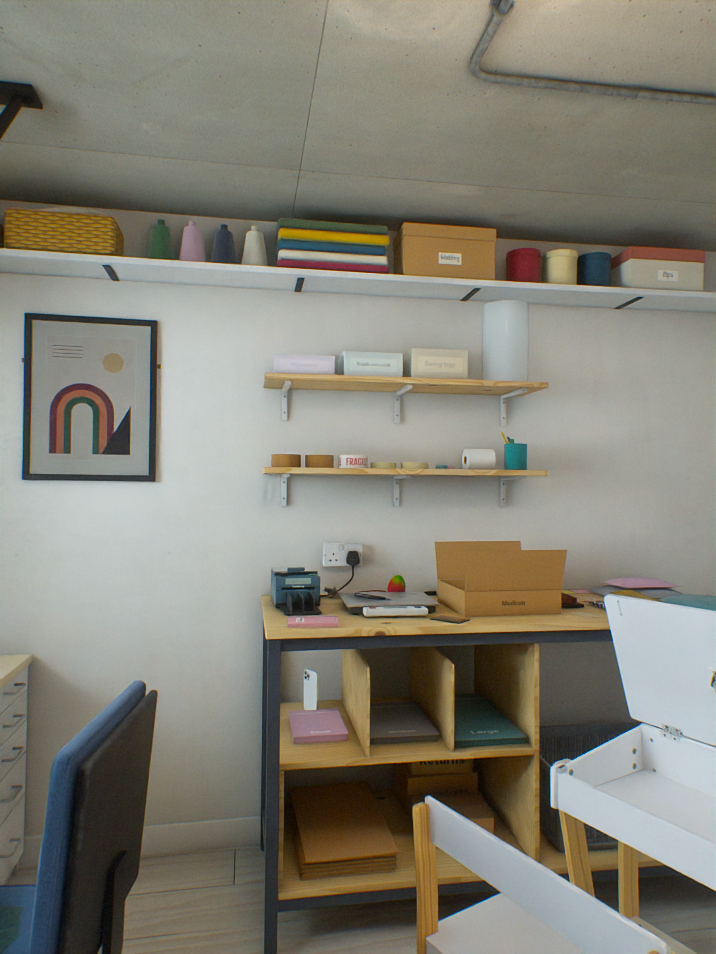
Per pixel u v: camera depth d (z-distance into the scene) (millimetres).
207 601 2471
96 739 1171
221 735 2476
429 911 1520
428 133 1886
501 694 2338
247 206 2383
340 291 2531
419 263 2422
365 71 1611
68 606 2390
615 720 2740
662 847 1499
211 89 1690
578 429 2722
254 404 2504
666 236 2651
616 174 2130
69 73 1637
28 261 2234
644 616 1814
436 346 2624
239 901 2161
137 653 2428
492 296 2585
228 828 2472
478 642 2019
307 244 2361
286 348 2525
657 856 1509
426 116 1801
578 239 2681
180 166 2094
